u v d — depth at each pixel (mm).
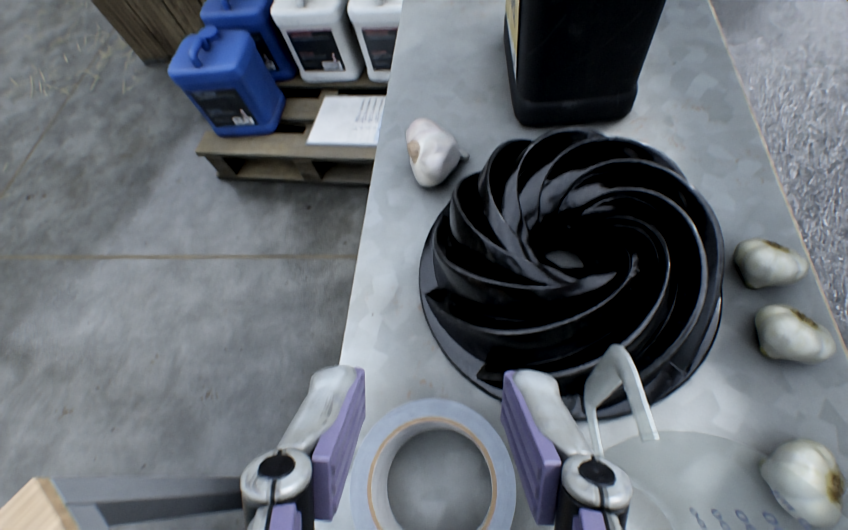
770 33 1504
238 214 1454
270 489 68
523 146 366
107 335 1299
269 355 1193
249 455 1071
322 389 99
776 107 1349
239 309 1277
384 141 481
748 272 328
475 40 543
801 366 314
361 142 1327
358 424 104
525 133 457
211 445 1097
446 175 416
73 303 1375
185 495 542
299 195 1455
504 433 321
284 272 1316
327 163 1467
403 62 542
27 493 385
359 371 109
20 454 1159
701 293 270
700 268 272
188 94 1277
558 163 331
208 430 1116
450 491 308
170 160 1633
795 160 1250
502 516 258
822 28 1480
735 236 369
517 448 97
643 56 385
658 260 289
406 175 453
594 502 68
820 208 1168
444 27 565
